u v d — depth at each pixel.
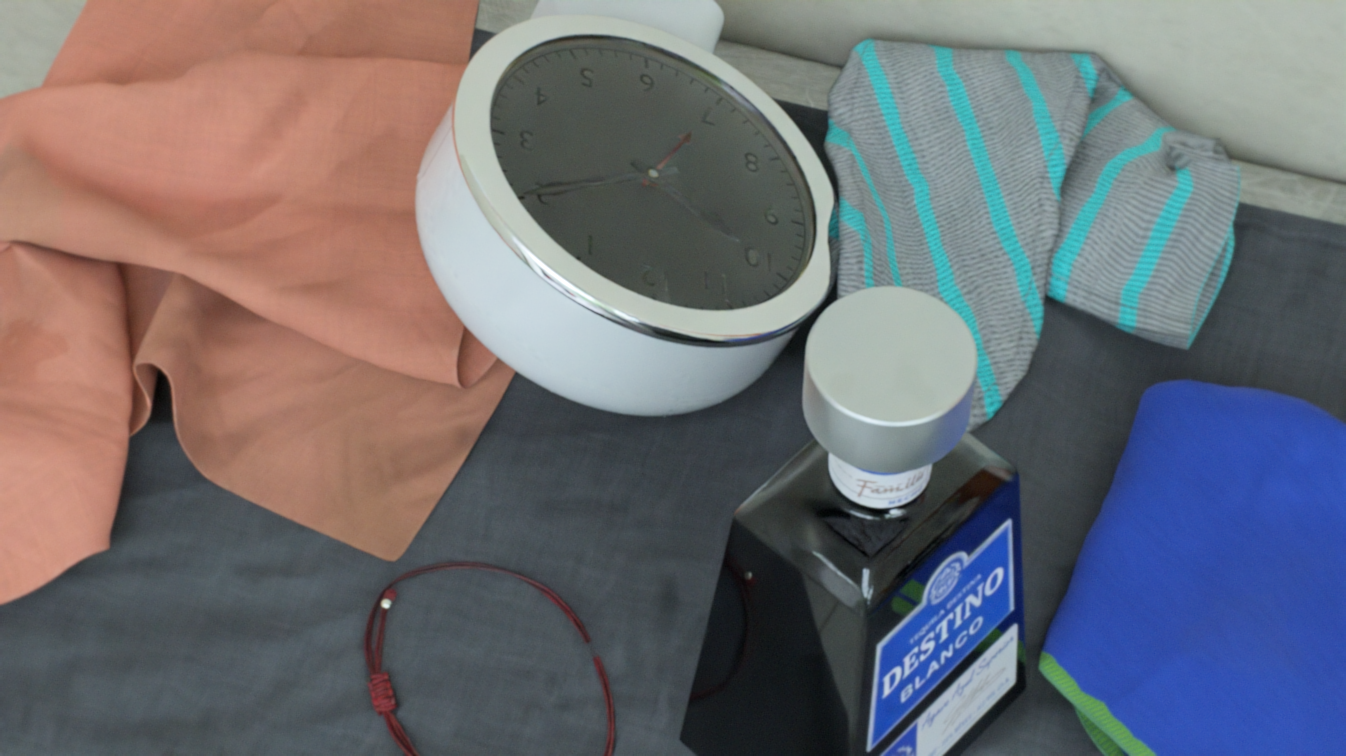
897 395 0.775
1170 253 0.993
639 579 0.955
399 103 1.028
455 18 1.072
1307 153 1.046
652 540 0.962
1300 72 1.017
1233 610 0.922
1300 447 0.957
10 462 0.951
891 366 0.779
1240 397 0.967
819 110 1.053
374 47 1.061
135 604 0.949
